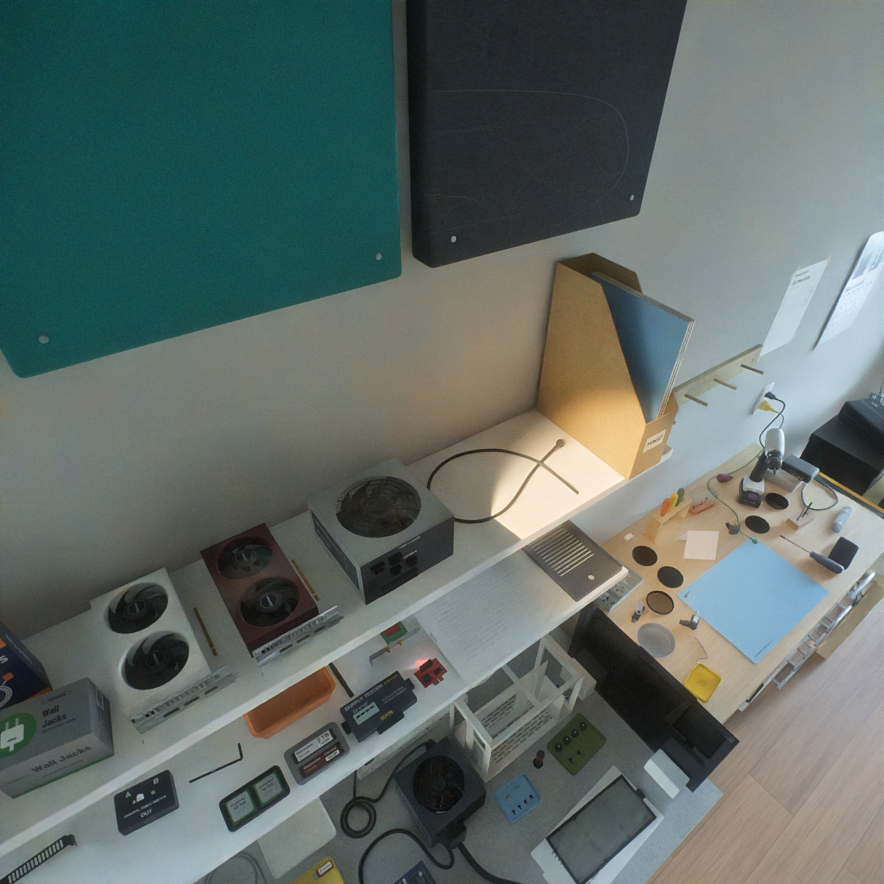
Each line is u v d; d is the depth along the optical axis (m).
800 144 1.200
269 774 0.921
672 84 0.867
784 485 1.984
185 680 0.631
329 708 1.016
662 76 0.777
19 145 0.412
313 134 0.540
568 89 0.693
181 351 0.627
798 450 2.782
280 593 0.745
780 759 2.103
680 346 0.853
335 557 0.788
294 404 0.763
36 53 0.390
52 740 0.549
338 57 0.515
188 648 0.679
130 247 0.496
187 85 0.457
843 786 2.035
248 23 0.458
